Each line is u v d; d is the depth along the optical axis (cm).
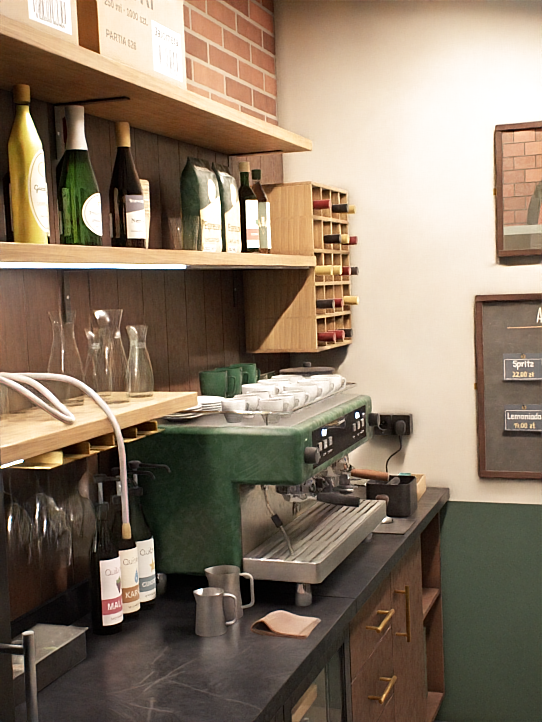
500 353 363.9
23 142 192.3
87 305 247.7
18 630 217.4
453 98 362.7
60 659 205.7
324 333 342.6
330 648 234.7
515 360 361.8
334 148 379.0
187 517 248.4
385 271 376.5
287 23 381.0
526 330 360.1
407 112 368.6
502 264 361.9
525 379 360.8
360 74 373.3
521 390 362.5
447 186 366.1
